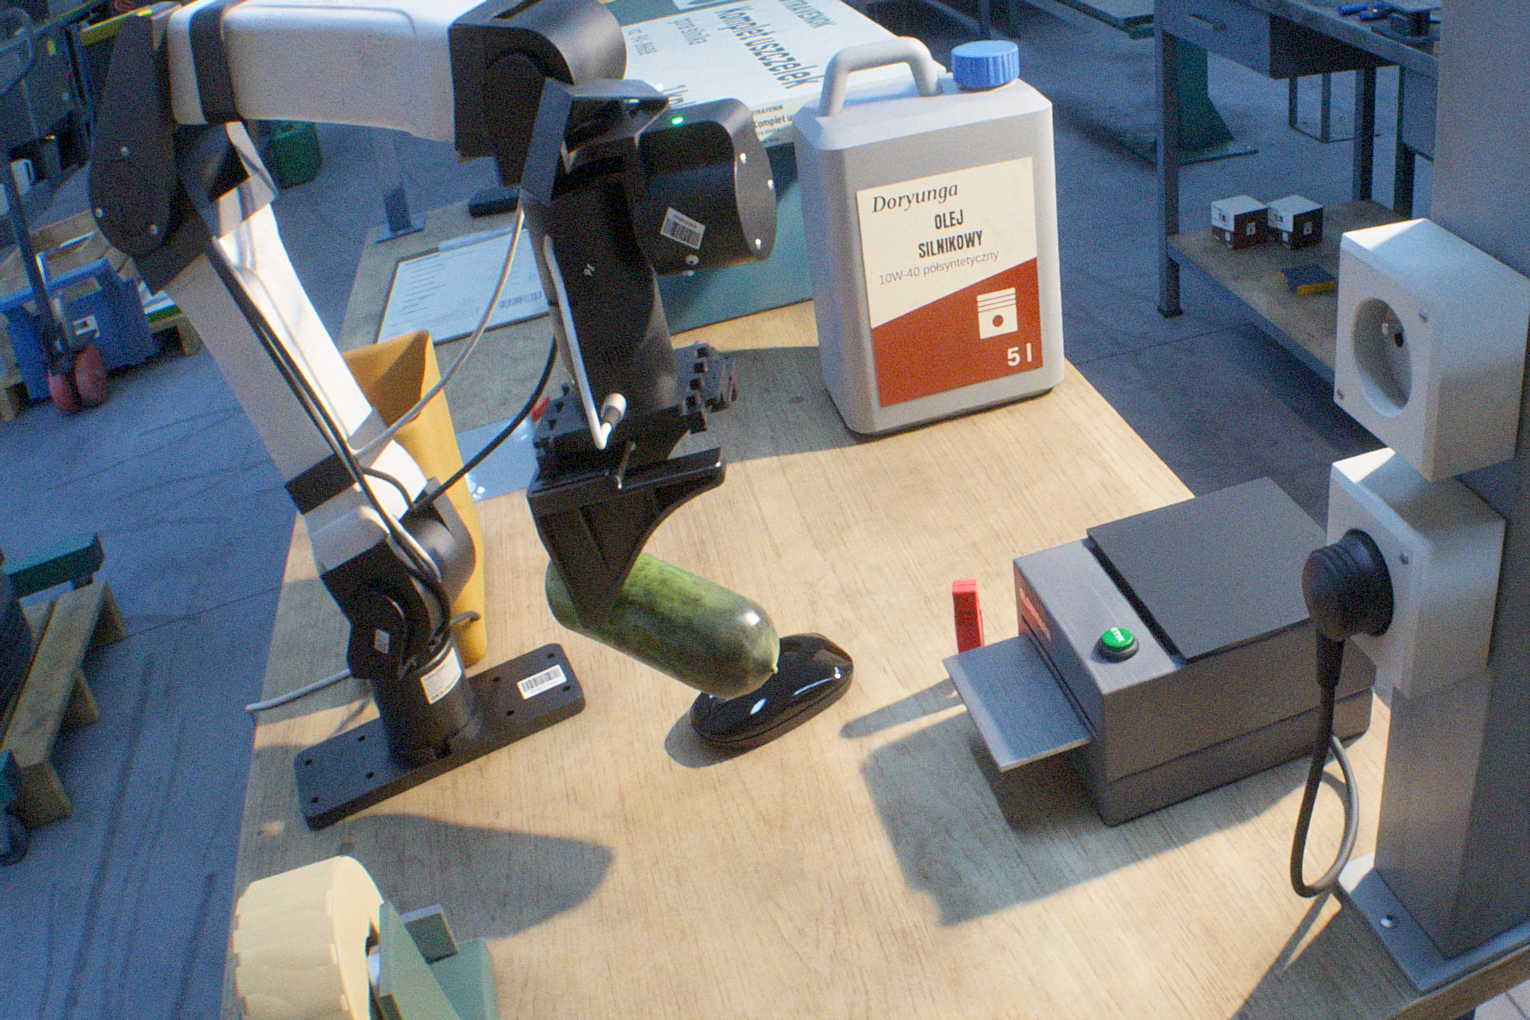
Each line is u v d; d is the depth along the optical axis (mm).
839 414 1107
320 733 790
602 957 645
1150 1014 615
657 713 802
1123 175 4269
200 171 579
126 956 1699
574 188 573
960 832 716
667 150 573
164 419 3283
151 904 1792
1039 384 1102
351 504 663
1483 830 584
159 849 1895
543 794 744
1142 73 5344
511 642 866
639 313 617
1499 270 458
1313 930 652
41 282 3112
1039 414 1091
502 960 642
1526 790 585
